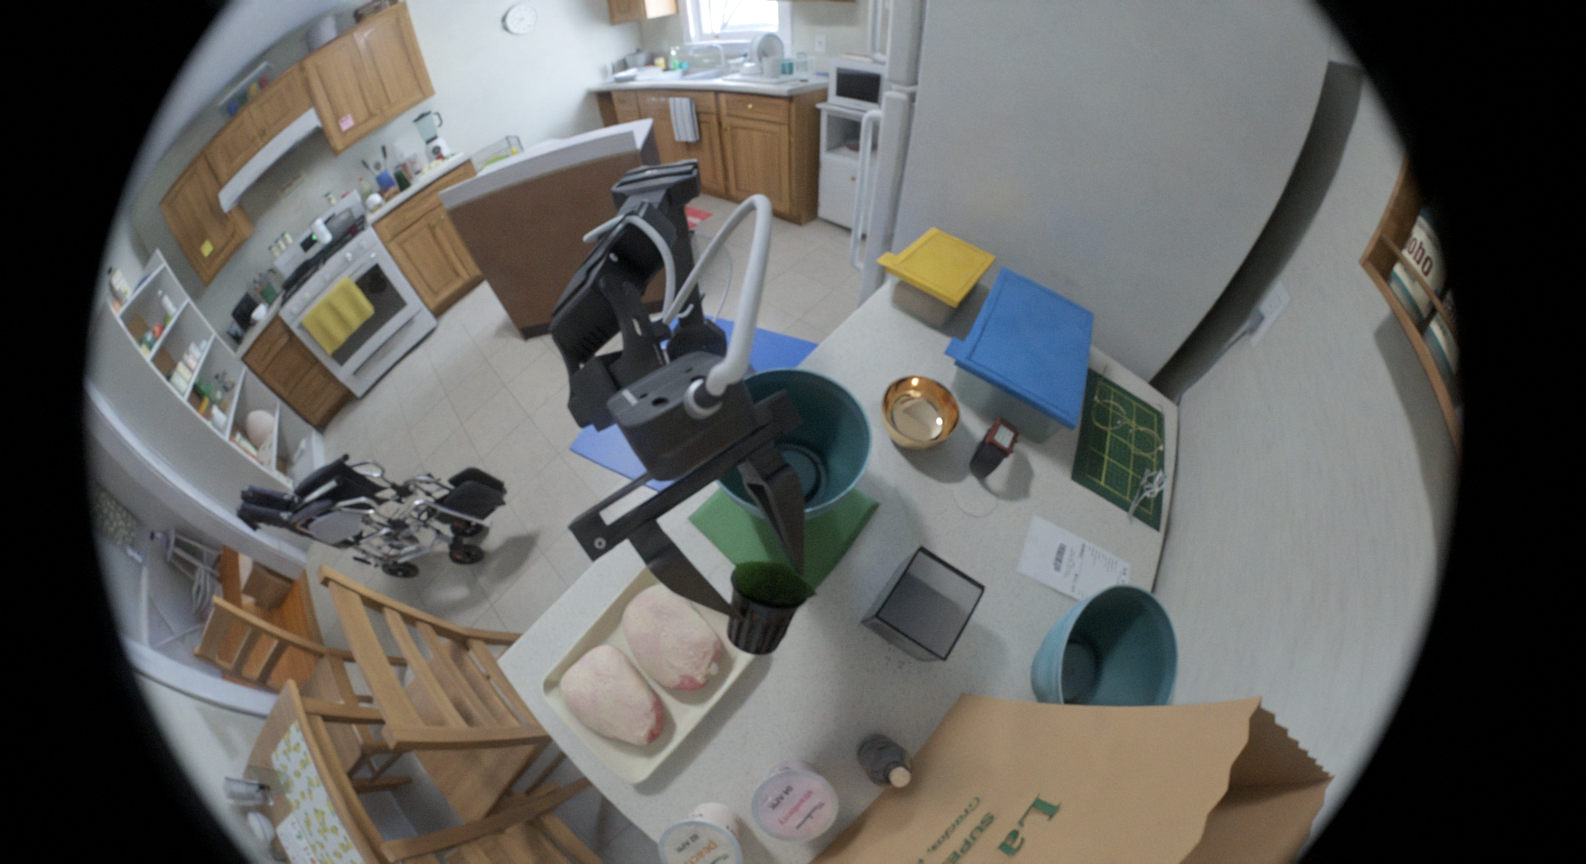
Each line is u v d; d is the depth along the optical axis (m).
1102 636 0.310
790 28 1.754
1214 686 0.169
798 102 1.698
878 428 0.502
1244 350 0.351
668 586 0.205
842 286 2.038
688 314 0.611
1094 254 0.518
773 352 0.843
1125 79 0.286
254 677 0.348
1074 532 0.405
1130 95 0.298
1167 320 0.477
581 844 0.513
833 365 0.563
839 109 1.691
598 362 0.195
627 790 0.276
